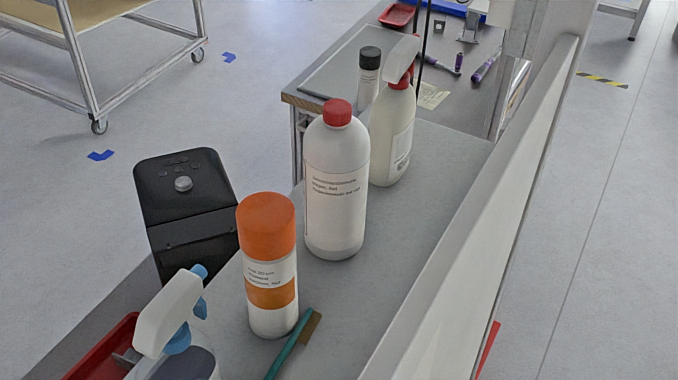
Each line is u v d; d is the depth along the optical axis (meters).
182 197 1.205
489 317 0.876
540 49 0.599
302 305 0.826
